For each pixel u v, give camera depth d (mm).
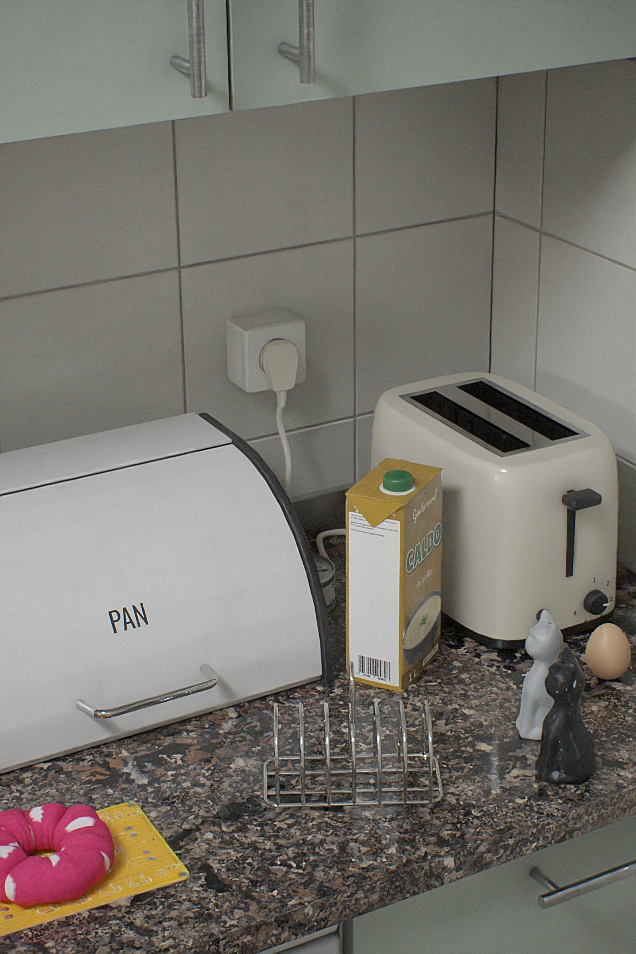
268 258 1919
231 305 1917
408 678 1733
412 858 1492
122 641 1640
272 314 1929
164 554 1680
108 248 1825
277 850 1504
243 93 1461
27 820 1489
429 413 1845
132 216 1826
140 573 1663
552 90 1902
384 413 1873
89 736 1634
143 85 1417
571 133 1890
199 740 1657
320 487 2055
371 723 1679
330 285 1968
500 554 1751
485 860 1521
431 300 2041
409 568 1686
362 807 1558
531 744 1644
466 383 1920
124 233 1828
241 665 1694
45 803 1569
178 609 1667
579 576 1790
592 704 1705
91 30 1381
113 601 1645
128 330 1868
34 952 1390
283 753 1636
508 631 1779
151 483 1734
